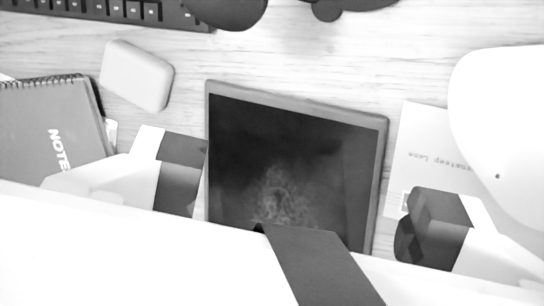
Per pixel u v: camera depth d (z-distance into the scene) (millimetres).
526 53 502
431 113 547
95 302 79
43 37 697
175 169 132
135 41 651
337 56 571
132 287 83
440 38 529
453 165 558
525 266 126
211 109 635
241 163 646
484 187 555
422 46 537
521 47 500
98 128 690
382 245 628
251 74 613
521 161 519
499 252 131
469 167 554
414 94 556
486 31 513
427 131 555
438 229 138
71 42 684
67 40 685
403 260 148
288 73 597
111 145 709
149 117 682
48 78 684
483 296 99
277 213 652
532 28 498
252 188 652
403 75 554
